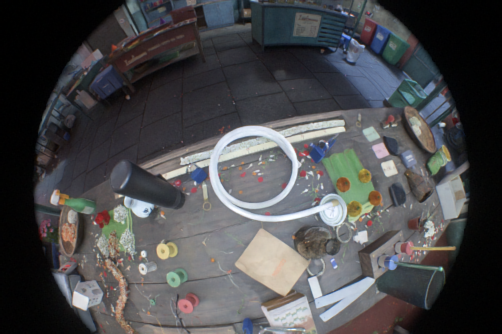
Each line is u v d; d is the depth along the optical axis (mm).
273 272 358
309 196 422
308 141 481
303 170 446
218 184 423
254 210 417
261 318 317
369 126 502
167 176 448
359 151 464
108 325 262
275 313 267
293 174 424
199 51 1643
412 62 1570
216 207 424
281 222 404
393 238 303
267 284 348
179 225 410
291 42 1782
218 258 379
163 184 316
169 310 322
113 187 198
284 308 274
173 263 374
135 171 219
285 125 475
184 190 444
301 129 460
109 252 375
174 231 405
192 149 459
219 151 427
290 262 346
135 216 422
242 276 361
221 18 2299
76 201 334
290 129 466
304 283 345
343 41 2076
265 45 1795
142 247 388
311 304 321
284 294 319
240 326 308
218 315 322
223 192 418
